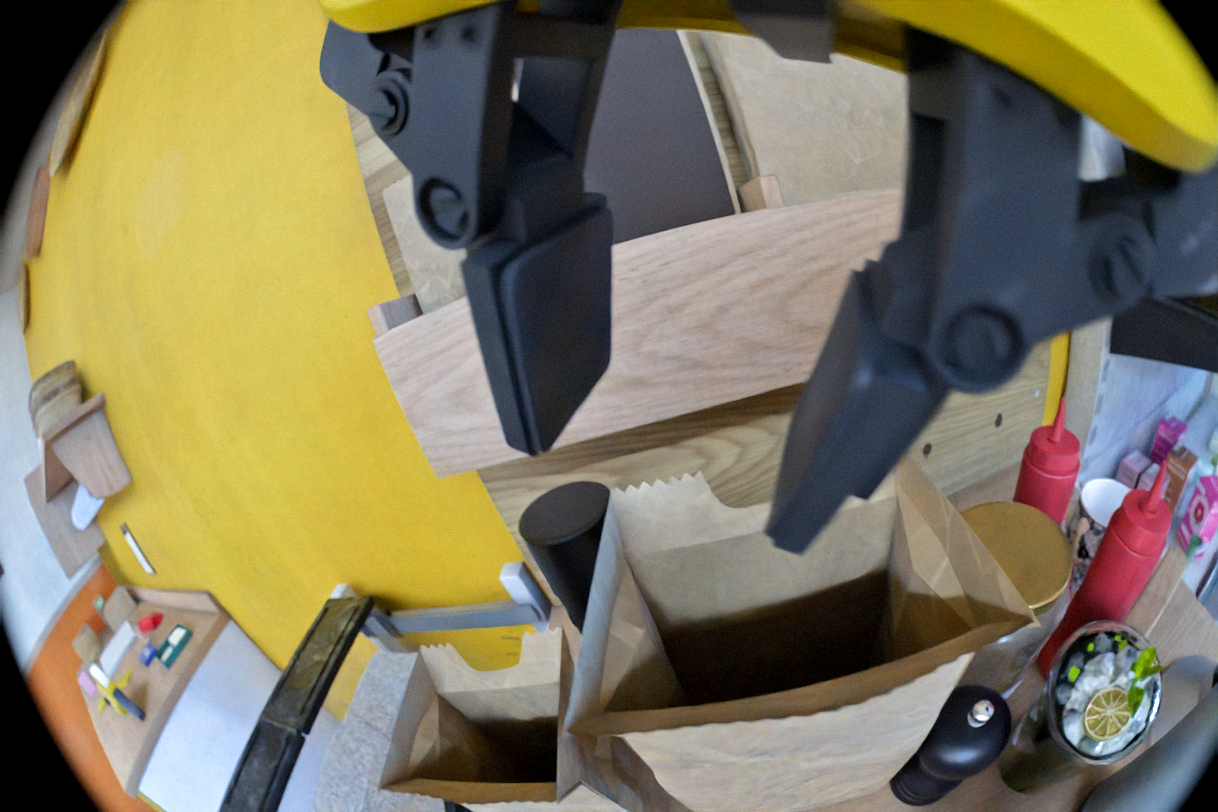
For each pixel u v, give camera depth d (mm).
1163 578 117
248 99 209
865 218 205
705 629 189
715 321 232
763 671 209
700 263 218
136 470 403
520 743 215
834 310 229
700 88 210
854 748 115
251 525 441
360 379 356
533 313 55
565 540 175
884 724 106
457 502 417
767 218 207
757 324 233
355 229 296
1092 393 316
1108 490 210
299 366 346
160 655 374
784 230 210
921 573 115
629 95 212
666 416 256
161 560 518
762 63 207
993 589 79
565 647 176
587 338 75
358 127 234
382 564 459
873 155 233
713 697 230
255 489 412
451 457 264
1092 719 68
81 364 287
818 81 211
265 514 430
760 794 141
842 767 126
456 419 253
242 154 238
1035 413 362
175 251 265
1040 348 326
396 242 281
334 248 301
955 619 97
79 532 390
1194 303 120
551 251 53
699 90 211
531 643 183
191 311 303
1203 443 270
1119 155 174
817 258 217
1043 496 197
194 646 428
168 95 151
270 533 445
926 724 110
